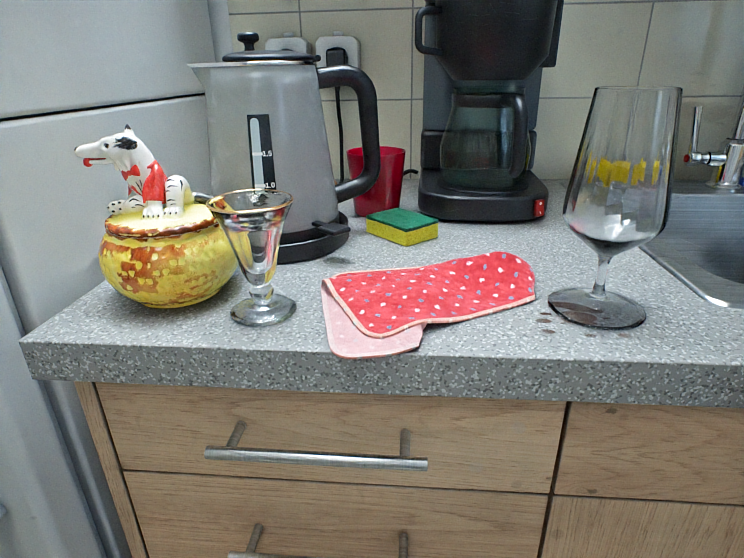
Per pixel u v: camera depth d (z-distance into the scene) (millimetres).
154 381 396
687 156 795
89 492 533
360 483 481
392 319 396
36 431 447
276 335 392
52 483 468
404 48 835
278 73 483
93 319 423
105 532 560
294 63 490
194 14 750
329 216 565
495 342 375
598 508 463
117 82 558
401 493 478
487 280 452
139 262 396
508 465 451
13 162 415
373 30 828
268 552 534
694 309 418
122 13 565
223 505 509
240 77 479
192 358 383
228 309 436
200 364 384
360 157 645
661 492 448
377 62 848
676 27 785
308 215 538
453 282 452
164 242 400
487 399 422
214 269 425
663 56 804
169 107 679
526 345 370
